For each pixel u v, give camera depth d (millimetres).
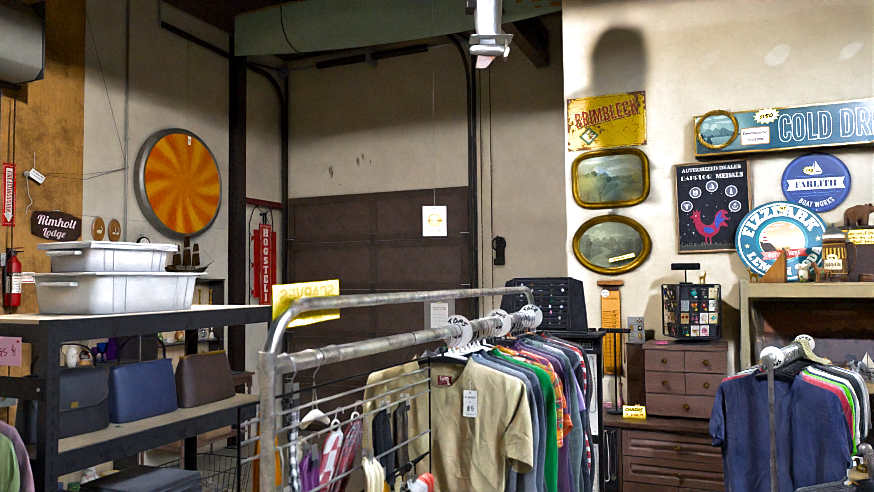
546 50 7203
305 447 1270
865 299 3897
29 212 5352
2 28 4699
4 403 4944
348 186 8144
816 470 2605
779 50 4136
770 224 4064
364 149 8075
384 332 7782
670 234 4347
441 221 5358
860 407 2787
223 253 7414
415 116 7816
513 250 7265
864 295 3478
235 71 7648
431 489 1727
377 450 1524
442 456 1763
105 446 1970
